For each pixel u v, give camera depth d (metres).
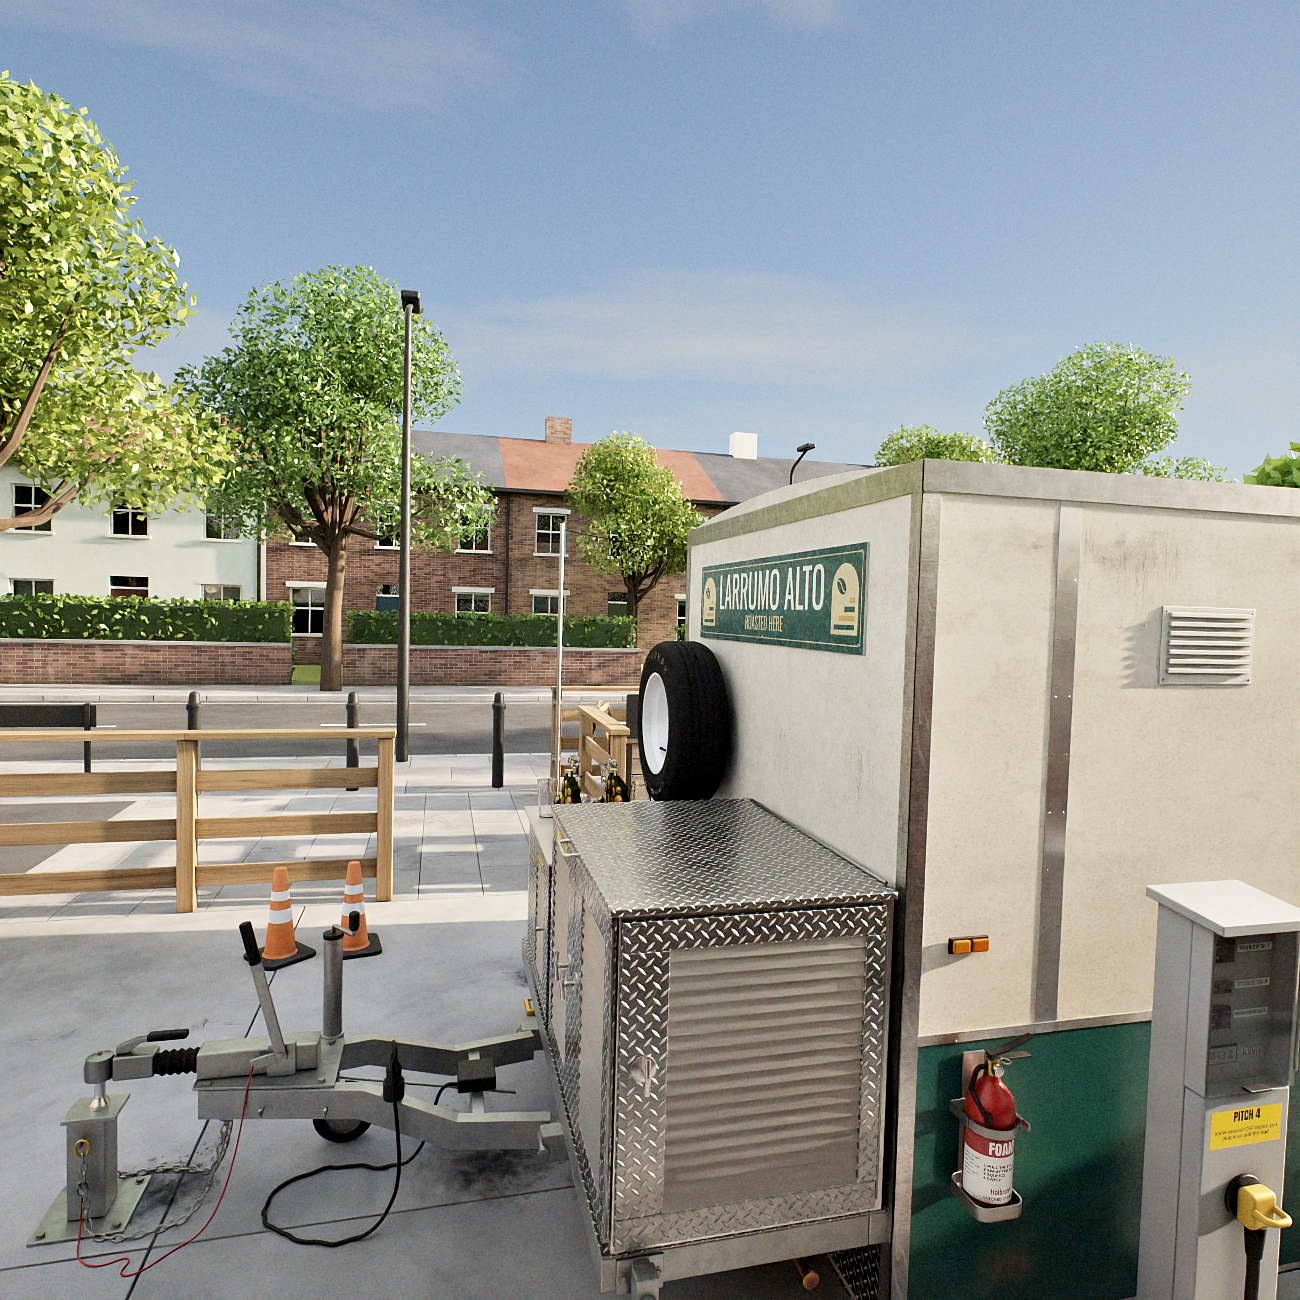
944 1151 2.021
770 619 2.776
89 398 8.901
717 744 3.015
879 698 2.096
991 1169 1.910
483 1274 2.228
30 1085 3.032
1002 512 1.972
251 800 7.481
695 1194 1.879
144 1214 2.412
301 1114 2.420
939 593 1.942
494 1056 2.895
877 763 2.101
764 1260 1.940
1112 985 2.121
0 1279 2.169
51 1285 2.154
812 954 1.919
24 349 8.547
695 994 1.852
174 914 4.719
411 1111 2.437
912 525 1.954
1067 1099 2.103
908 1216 2.002
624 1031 1.806
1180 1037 1.887
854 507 2.239
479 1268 2.248
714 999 1.859
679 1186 1.866
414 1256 2.283
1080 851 2.076
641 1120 1.826
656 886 1.943
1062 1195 2.115
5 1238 2.308
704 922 1.839
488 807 7.460
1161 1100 1.934
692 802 2.820
